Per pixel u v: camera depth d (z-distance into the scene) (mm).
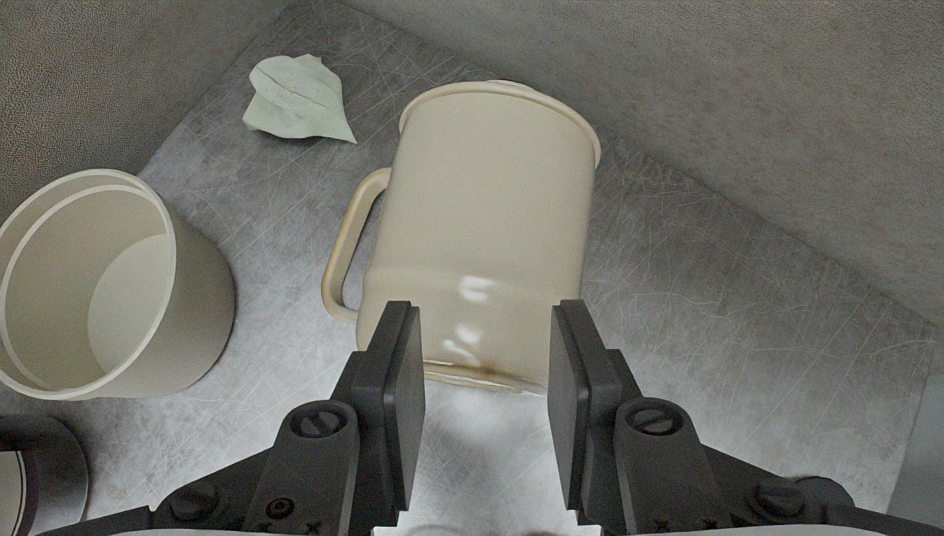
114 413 237
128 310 249
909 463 528
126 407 238
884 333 255
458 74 303
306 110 269
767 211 311
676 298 261
